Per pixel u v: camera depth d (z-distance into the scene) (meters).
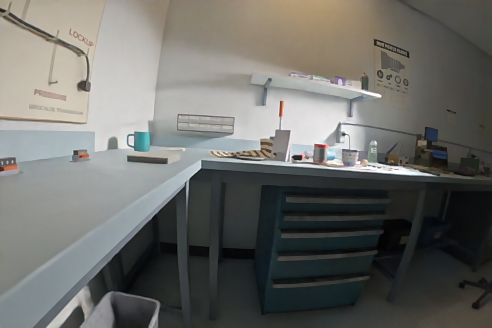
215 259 0.845
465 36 1.364
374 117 1.456
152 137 1.359
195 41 1.305
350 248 0.914
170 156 0.594
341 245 0.903
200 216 1.479
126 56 0.873
